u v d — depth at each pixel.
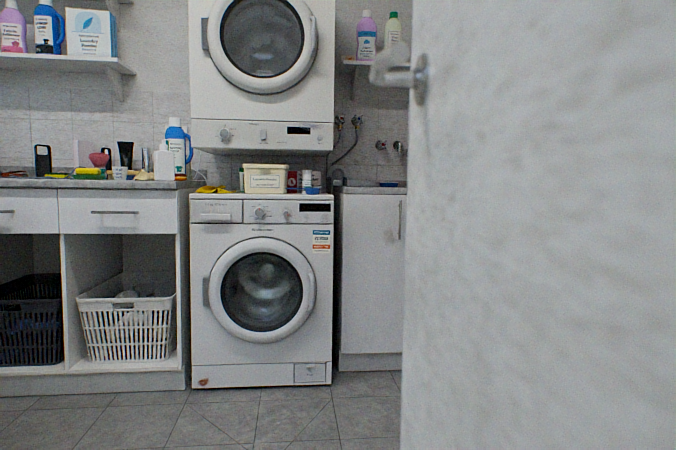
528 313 0.251
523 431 0.256
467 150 0.347
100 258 2.137
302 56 1.852
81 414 1.746
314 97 1.915
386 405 1.838
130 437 1.594
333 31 1.897
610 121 0.185
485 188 0.312
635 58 0.172
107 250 2.217
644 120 0.167
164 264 2.442
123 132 2.363
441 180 0.414
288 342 1.949
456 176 0.372
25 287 2.245
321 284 1.939
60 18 2.147
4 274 2.137
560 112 0.221
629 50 0.175
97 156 2.029
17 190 1.745
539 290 0.239
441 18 0.419
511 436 0.271
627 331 0.174
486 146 0.311
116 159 2.372
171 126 2.071
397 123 2.498
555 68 0.226
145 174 1.834
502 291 0.284
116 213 1.749
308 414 1.759
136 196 1.790
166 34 2.341
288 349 1.952
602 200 0.189
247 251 1.849
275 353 1.948
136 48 2.334
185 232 1.944
